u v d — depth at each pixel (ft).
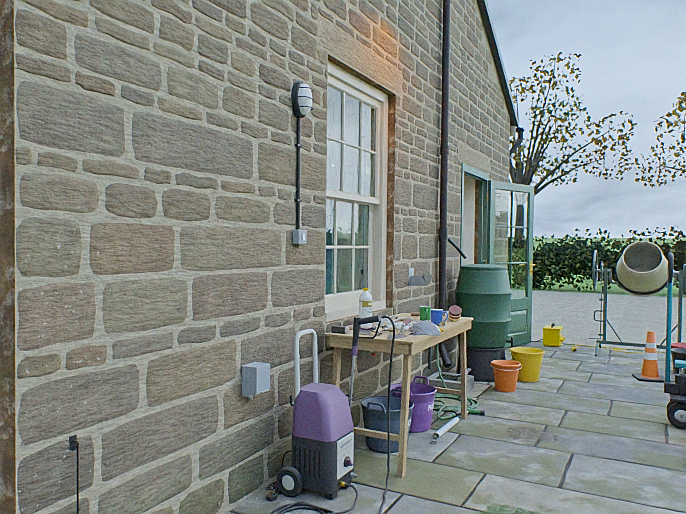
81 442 6.537
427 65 16.210
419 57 15.667
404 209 14.932
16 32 5.771
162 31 7.472
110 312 6.845
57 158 6.194
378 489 9.763
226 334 8.736
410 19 15.007
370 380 13.326
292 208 10.268
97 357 6.697
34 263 5.979
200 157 8.144
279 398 10.045
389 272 14.455
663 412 14.487
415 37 15.371
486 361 17.571
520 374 17.615
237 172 8.885
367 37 12.802
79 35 6.397
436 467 10.752
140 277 7.250
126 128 7.006
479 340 17.516
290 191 10.195
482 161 21.658
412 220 15.445
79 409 6.499
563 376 18.367
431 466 10.798
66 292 6.324
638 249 22.103
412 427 12.679
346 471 9.588
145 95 7.240
